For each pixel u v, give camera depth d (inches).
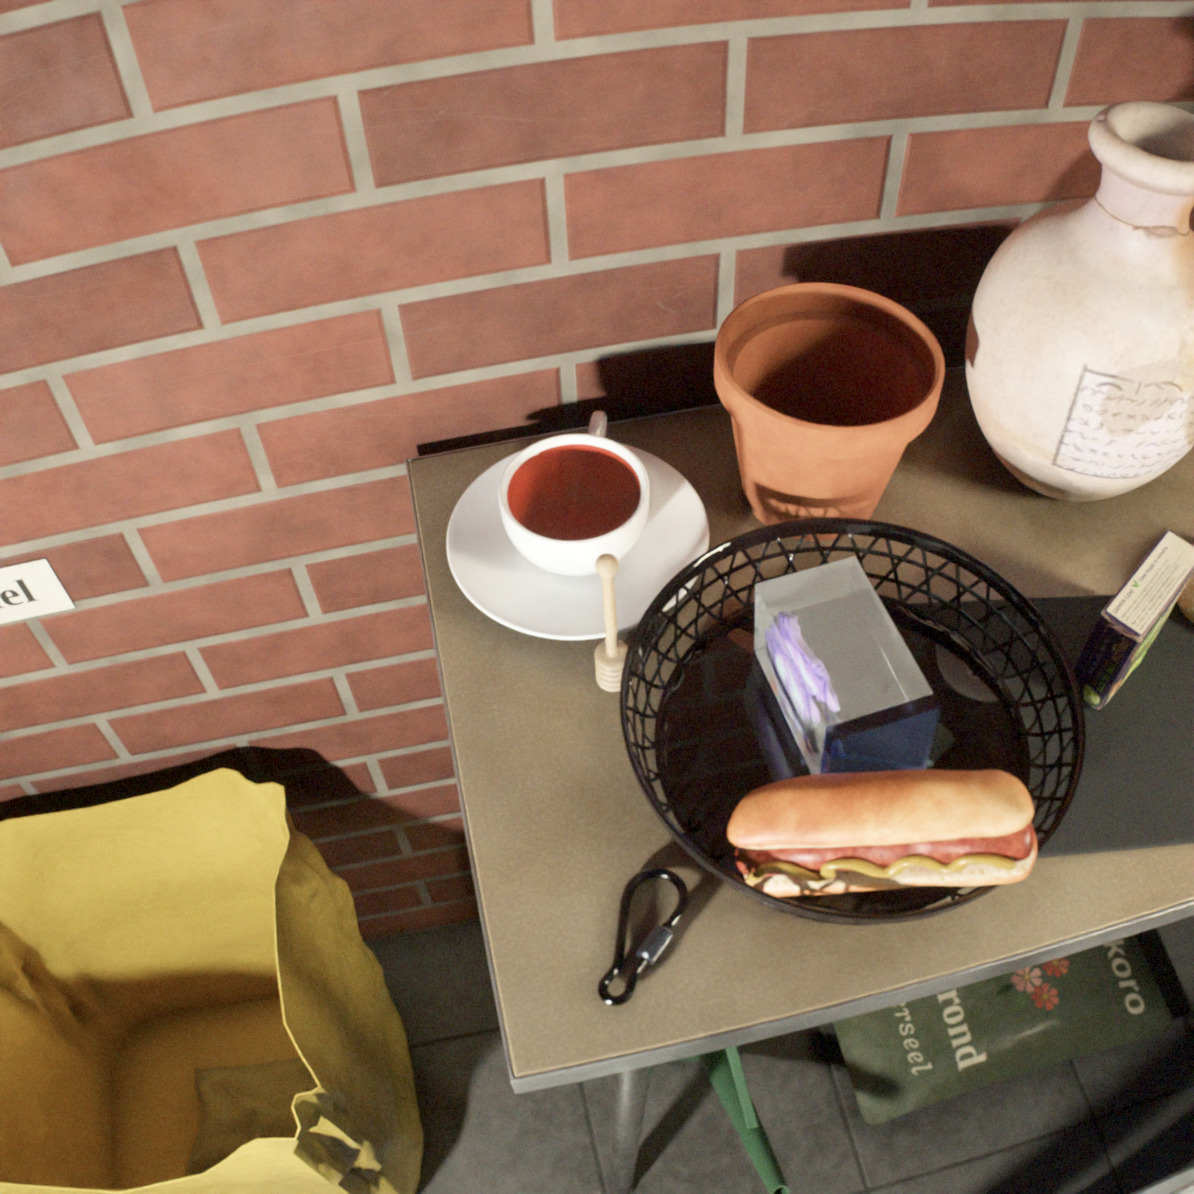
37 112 21.57
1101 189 23.23
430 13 21.97
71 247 24.32
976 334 26.49
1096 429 24.73
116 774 41.29
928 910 20.75
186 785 40.02
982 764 24.48
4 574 31.87
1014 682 25.81
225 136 23.15
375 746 43.27
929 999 51.32
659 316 29.78
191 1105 52.62
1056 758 24.56
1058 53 25.23
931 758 24.52
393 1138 43.93
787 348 28.51
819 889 22.01
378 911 55.04
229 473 30.94
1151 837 23.26
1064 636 26.50
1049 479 27.15
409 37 22.30
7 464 28.80
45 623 34.00
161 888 46.11
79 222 23.88
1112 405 24.15
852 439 24.63
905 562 26.68
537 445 27.89
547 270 27.89
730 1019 21.73
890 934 22.57
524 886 23.62
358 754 43.48
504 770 25.29
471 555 28.25
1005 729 24.96
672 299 29.40
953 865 20.41
